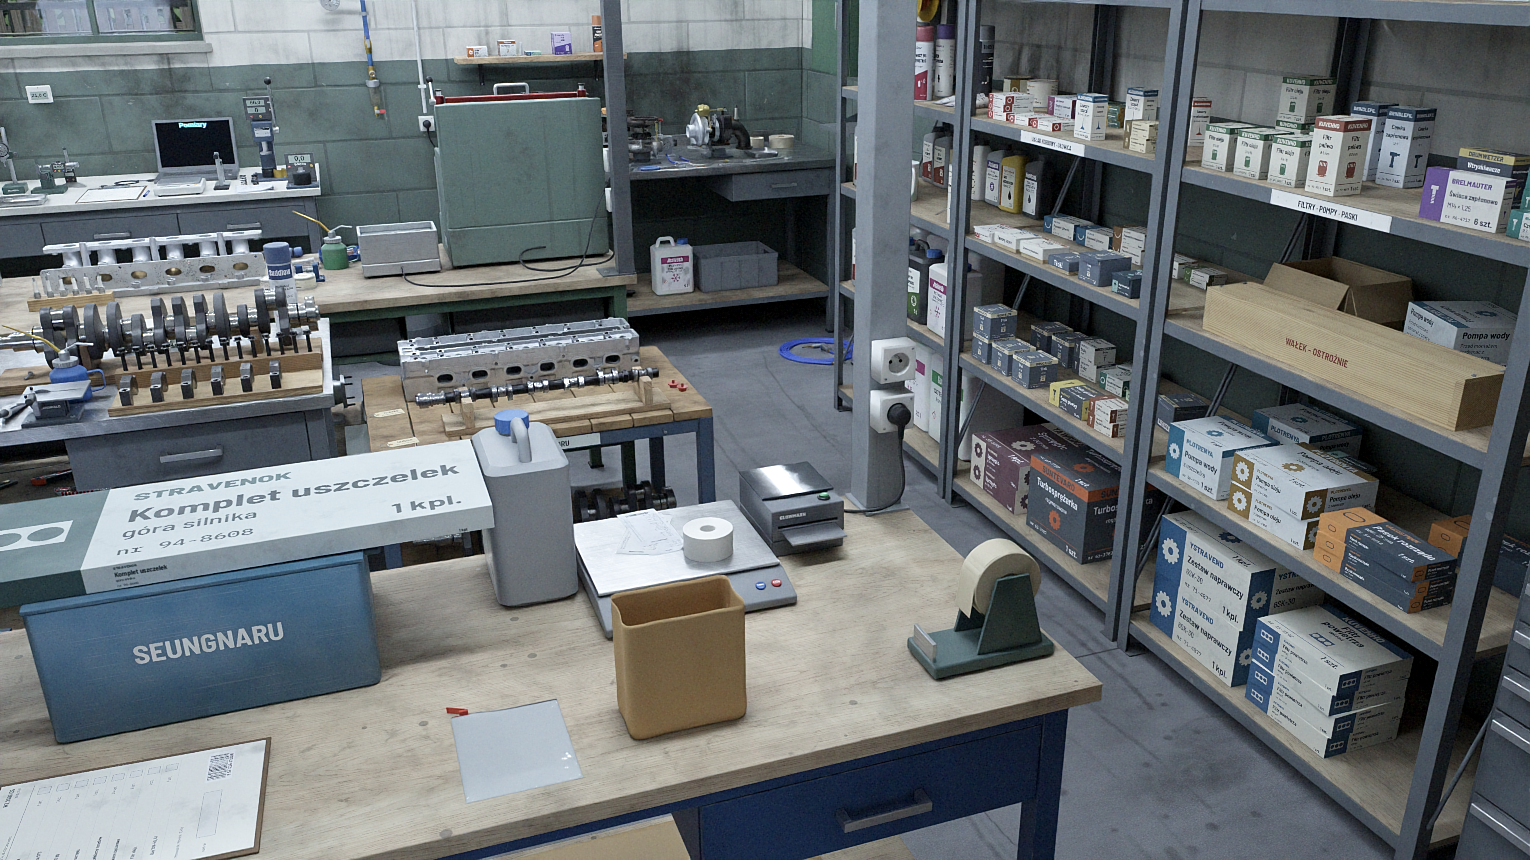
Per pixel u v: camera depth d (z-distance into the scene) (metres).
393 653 1.731
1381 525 2.536
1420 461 2.908
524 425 1.809
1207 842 2.586
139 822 1.387
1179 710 3.039
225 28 5.339
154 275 3.573
